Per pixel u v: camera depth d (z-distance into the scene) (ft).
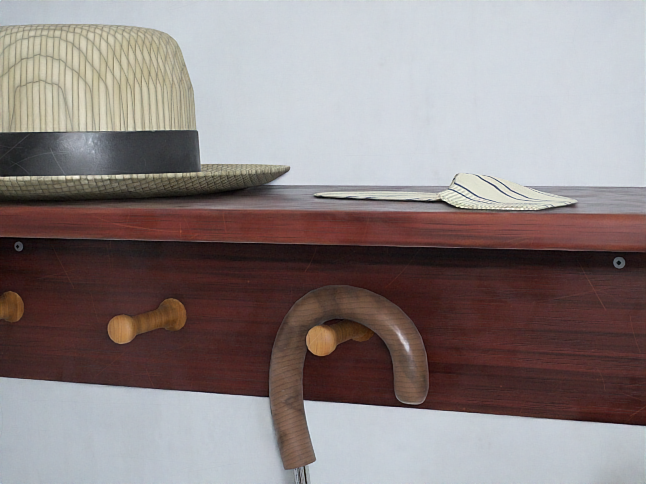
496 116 2.823
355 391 2.952
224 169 3.034
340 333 2.758
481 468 2.911
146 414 3.248
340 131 2.971
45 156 2.498
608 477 2.799
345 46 2.947
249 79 3.050
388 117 2.922
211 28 3.077
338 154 2.978
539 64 2.776
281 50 3.011
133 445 3.271
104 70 2.523
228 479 3.172
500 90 2.814
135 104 2.549
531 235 1.918
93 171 2.513
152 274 3.135
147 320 2.972
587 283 2.719
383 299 2.777
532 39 2.777
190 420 3.199
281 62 3.013
